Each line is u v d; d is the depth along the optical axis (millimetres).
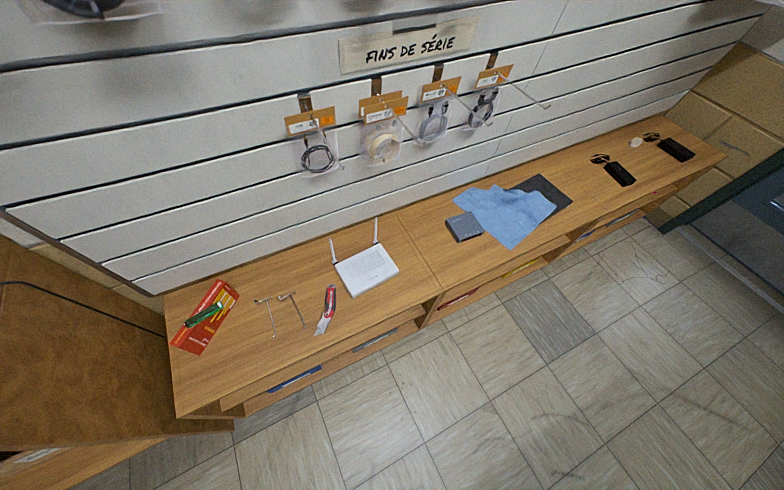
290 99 572
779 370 1405
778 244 1557
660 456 1191
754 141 1367
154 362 823
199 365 791
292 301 901
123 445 773
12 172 471
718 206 1703
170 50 446
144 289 804
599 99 1116
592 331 1447
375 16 537
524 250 1054
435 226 1086
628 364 1373
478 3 609
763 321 1533
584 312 1498
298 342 838
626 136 1448
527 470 1135
